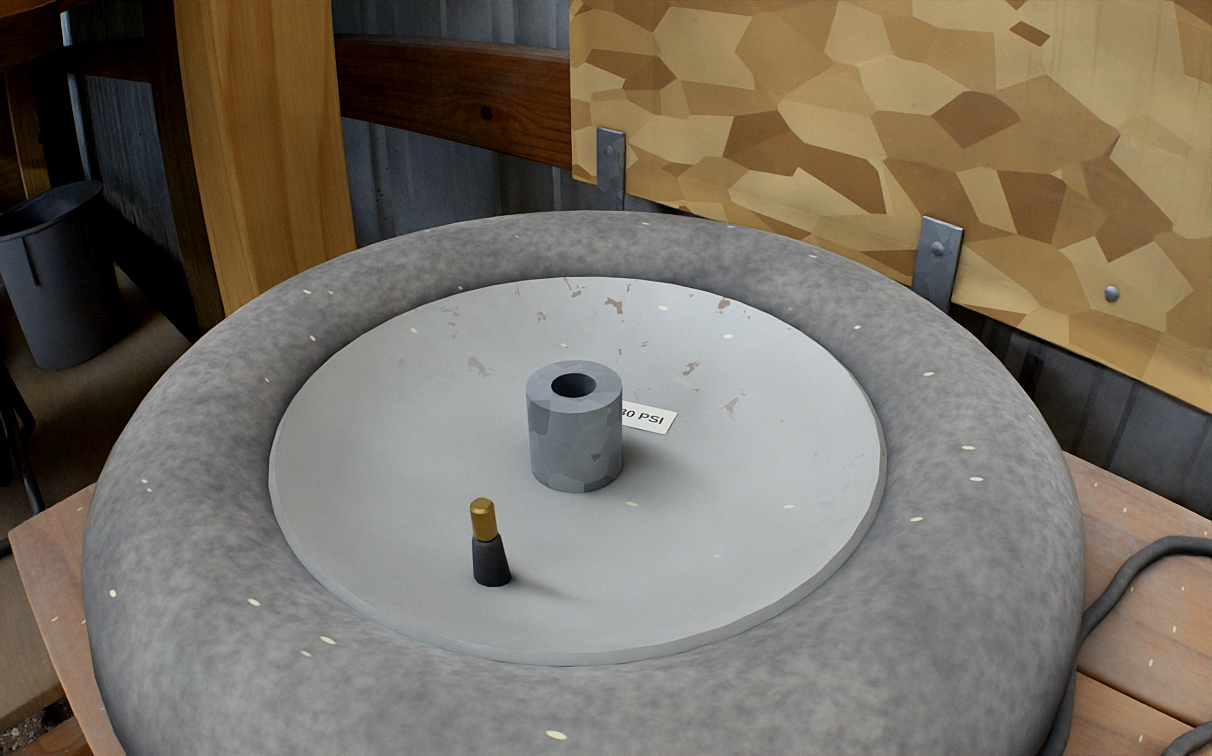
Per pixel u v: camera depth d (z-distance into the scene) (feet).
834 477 0.882
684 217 1.316
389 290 1.156
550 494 0.932
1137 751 0.716
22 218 3.254
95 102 6.000
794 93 1.356
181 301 5.321
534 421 0.905
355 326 1.099
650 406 1.082
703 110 1.512
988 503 0.699
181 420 0.827
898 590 0.622
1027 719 0.549
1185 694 0.769
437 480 0.952
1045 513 0.699
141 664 0.560
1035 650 0.581
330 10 1.515
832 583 0.681
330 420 0.975
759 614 0.670
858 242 1.401
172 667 0.548
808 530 0.820
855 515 0.783
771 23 1.319
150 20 2.462
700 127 1.536
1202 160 0.875
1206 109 0.835
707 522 0.888
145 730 0.530
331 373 1.024
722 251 1.221
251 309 1.059
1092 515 1.093
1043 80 1.021
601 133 1.709
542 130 1.937
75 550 1.032
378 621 0.667
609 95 1.660
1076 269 1.114
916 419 0.866
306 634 0.587
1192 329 0.990
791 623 0.625
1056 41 0.974
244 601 0.609
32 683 1.747
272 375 0.962
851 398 0.966
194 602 0.598
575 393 0.955
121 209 6.484
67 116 6.424
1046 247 1.139
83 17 5.560
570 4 1.615
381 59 2.283
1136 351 1.082
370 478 0.924
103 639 0.600
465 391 1.103
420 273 1.191
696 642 0.648
